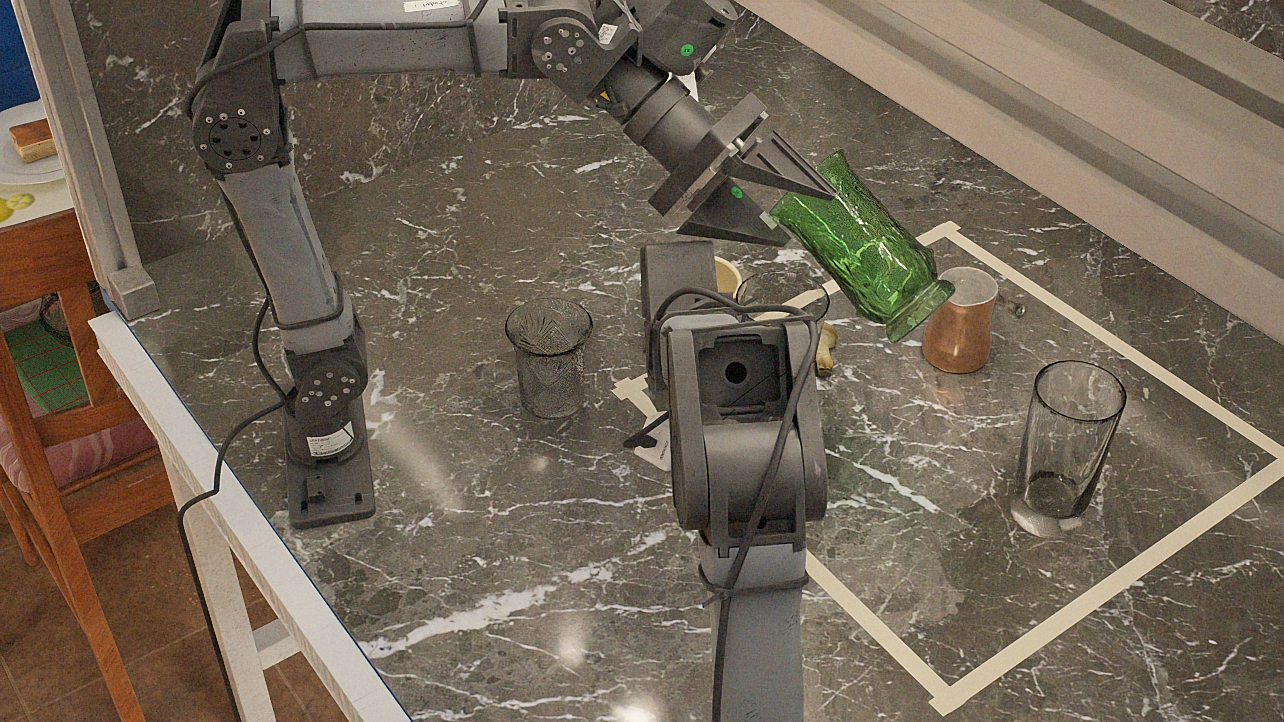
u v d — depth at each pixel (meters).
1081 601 1.249
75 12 1.386
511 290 1.558
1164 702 1.174
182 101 1.505
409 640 1.215
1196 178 0.326
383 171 1.711
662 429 1.238
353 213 1.659
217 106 1.075
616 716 1.161
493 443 1.387
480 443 1.387
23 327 2.064
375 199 1.679
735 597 0.881
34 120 1.956
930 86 0.385
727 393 0.925
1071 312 1.536
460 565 1.276
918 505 1.331
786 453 0.873
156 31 1.445
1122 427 1.408
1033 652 1.209
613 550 1.289
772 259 1.600
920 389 1.446
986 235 1.635
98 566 2.365
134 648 2.245
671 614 1.237
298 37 1.066
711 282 1.189
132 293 1.500
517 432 1.398
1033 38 0.350
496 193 1.689
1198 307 1.543
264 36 1.046
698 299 1.197
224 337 1.498
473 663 1.198
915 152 1.757
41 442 1.764
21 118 1.953
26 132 1.892
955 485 1.350
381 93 1.648
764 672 0.890
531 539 1.298
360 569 1.272
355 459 1.356
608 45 1.113
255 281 1.567
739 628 0.885
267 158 1.112
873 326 1.517
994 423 1.411
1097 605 1.246
